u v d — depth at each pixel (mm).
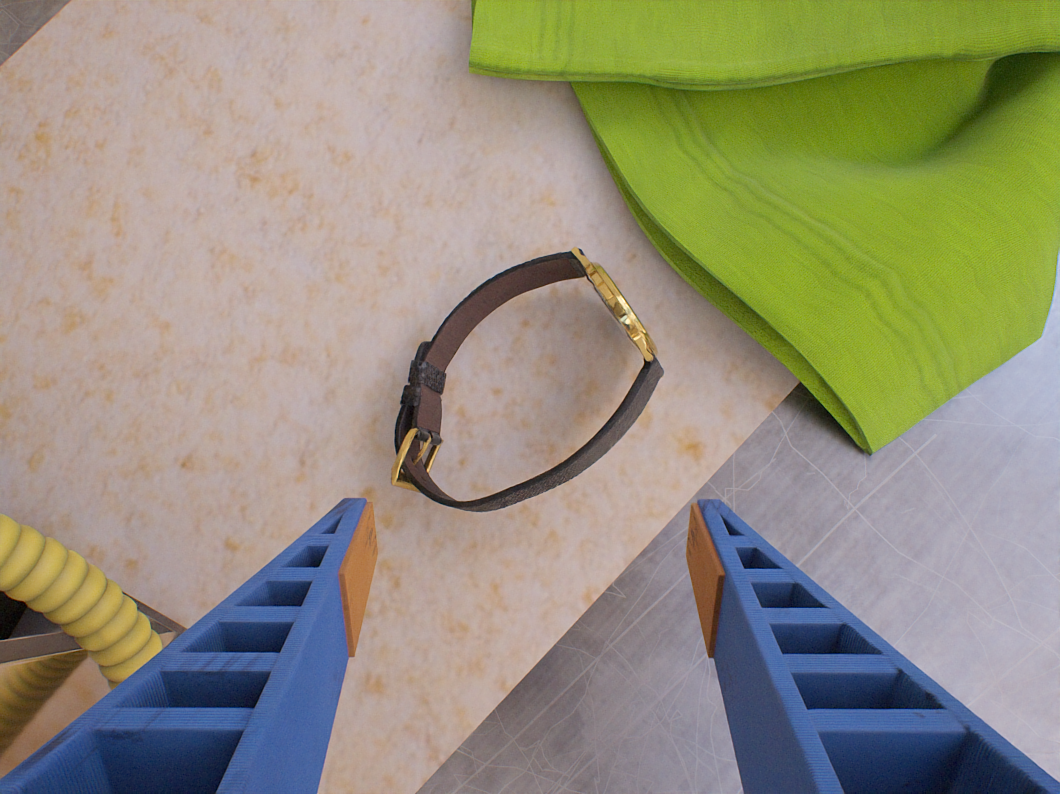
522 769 196
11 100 244
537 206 220
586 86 220
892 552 197
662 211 202
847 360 186
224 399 219
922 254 181
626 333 184
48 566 152
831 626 109
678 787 192
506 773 196
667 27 213
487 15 216
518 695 199
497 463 208
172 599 209
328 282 222
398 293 220
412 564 205
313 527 131
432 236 222
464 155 226
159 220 231
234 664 100
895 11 194
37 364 226
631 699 197
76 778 89
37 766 84
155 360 223
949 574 195
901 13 193
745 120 214
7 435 223
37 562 151
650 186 207
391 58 234
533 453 207
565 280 216
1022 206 180
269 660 100
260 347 221
